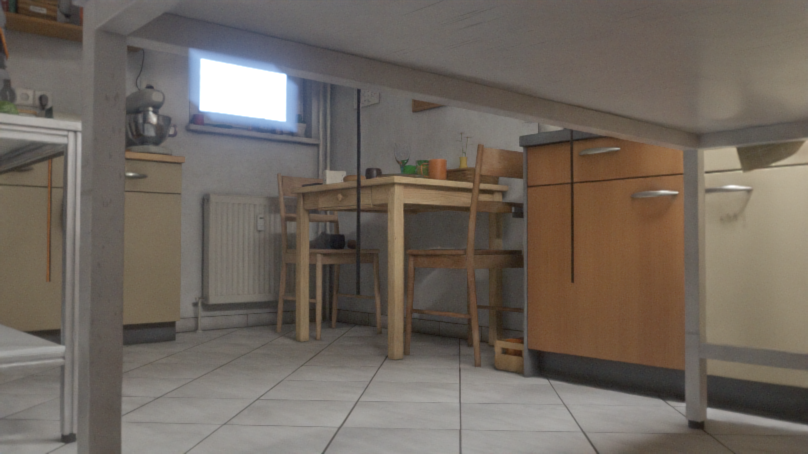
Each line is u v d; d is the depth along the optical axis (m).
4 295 2.921
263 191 4.152
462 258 2.783
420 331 3.776
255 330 3.887
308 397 2.159
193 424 1.827
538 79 1.213
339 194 3.154
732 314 1.944
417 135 3.838
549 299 2.422
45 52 3.393
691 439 1.687
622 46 1.012
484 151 2.750
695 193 1.795
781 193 1.852
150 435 1.719
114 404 0.814
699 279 1.786
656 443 1.653
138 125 3.353
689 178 1.808
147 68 3.717
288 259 3.738
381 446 1.629
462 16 0.882
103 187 0.811
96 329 0.803
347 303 4.298
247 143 4.090
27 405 2.035
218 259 3.846
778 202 1.857
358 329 3.942
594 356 2.280
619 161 2.225
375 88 1.110
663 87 1.271
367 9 0.856
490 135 3.430
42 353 1.613
